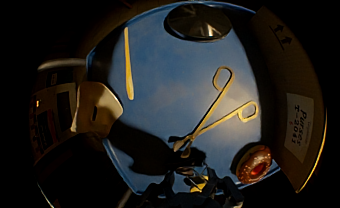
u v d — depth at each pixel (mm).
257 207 1259
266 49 78
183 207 85
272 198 929
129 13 477
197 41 123
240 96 143
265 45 72
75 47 652
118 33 126
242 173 150
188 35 105
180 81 153
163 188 126
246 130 159
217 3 56
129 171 246
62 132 673
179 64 144
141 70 156
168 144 194
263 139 156
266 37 53
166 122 180
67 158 951
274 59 73
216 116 162
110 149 226
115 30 111
